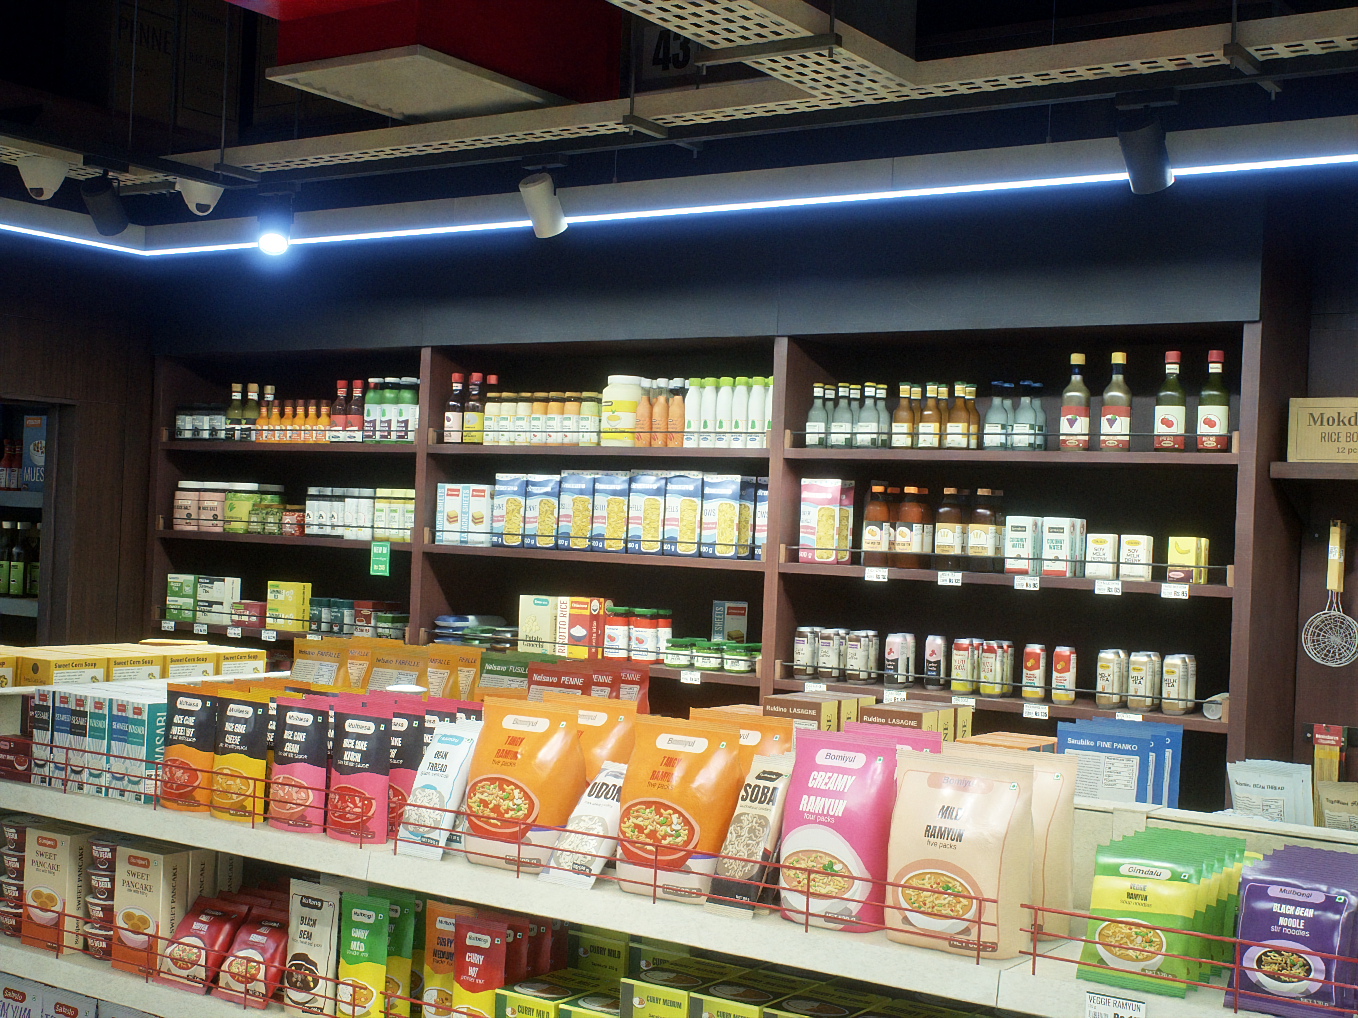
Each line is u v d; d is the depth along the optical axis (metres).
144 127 5.457
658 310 4.797
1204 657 4.342
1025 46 4.223
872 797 1.986
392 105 4.025
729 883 2.043
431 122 4.181
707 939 2.022
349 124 5.472
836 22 3.102
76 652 3.256
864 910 1.977
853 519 4.899
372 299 5.395
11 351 5.545
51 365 5.667
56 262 5.671
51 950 2.737
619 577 5.340
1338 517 4.168
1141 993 1.764
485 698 2.348
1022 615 4.612
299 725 2.479
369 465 5.934
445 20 3.642
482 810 2.271
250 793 2.518
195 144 5.679
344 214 4.565
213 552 6.159
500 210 4.272
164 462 5.973
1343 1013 1.667
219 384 6.159
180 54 5.543
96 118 5.358
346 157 4.260
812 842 2.001
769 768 2.118
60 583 5.763
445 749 2.349
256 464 6.239
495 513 5.183
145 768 2.632
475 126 3.974
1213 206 3.958
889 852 1.949
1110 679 4.126
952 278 4.311
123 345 5.894
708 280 4.709
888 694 4.394
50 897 2.742
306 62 3.727
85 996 2.812
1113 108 4.095
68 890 2.724
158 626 5.927
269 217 4.454
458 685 3.108
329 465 6.038
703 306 4.716
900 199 4.397
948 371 4.752
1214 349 4.352
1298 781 2.292
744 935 1.996
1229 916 1.884
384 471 5.894
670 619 4.951
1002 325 4.233
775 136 4.606
